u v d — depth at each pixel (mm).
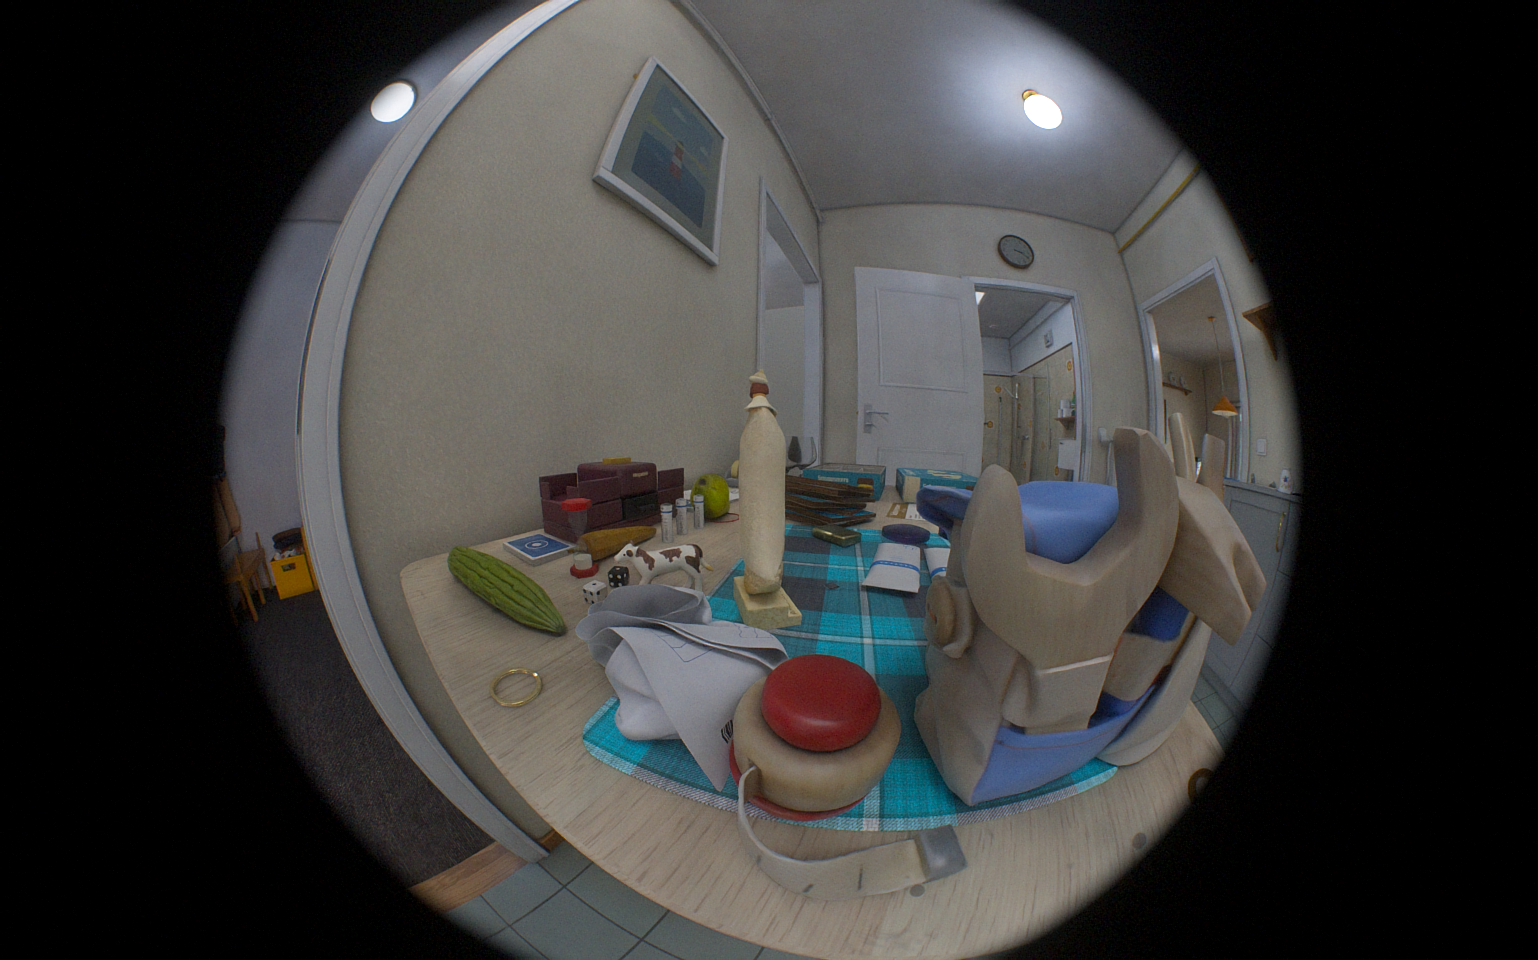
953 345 1647
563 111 238
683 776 87
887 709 86
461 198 188
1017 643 52
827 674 91
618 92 304
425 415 244
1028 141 634
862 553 349
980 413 1670
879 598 241
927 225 1640
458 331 264
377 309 149
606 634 107
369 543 175
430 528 257
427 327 221
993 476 53
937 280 1600
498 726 86
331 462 123
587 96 254
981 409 1665
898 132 983
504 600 166
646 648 98
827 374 2115
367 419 170
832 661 98
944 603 88
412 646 206
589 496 345
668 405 697
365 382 159
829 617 216
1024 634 51
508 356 343
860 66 555
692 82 472
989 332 3892
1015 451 3824
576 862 246
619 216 461
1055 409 2653
